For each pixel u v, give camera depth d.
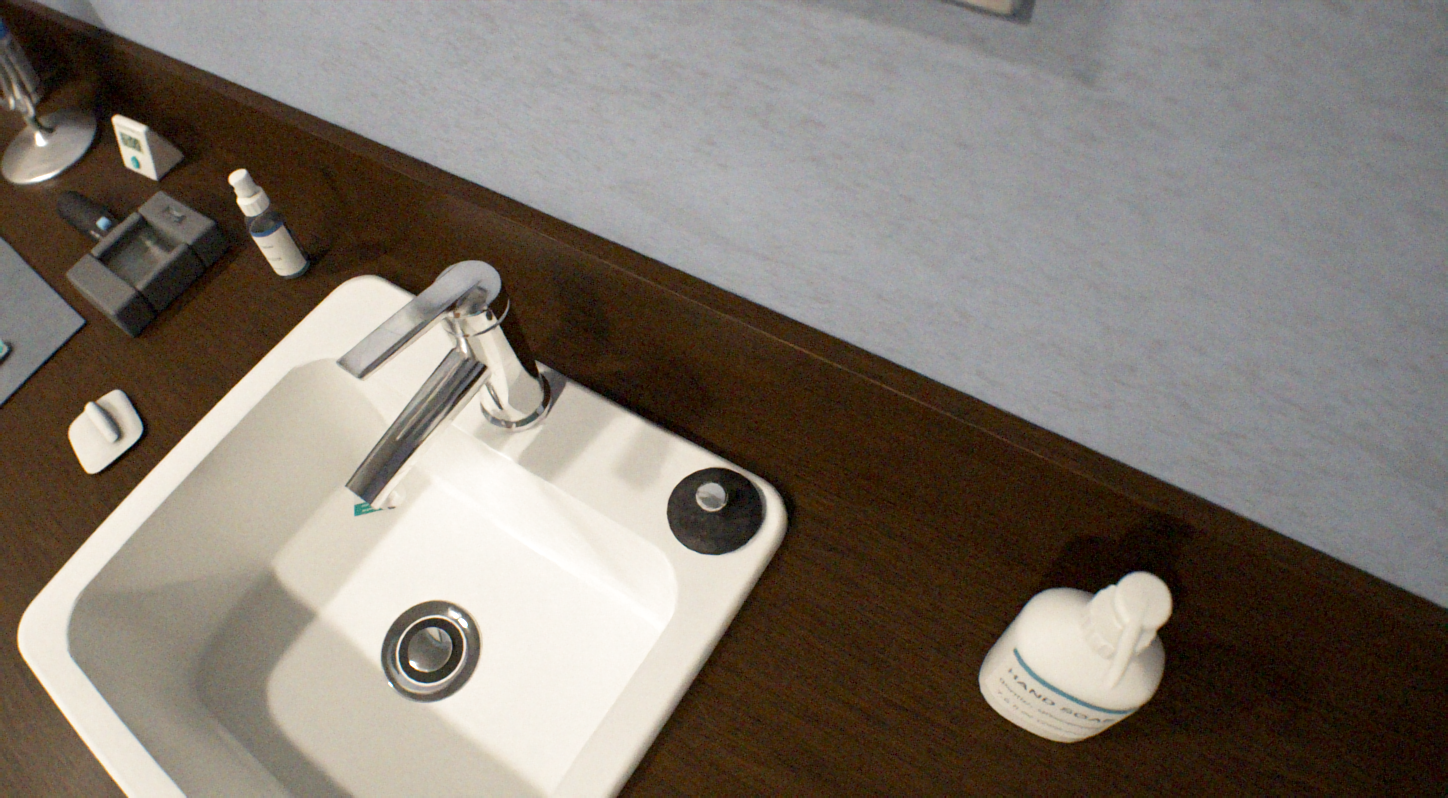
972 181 0.345
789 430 0.555
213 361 0.631
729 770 0.425
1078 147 0.302
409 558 0.654
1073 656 0.347
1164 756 0.405
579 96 0.452
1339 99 0.228
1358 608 0.355
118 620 0.533
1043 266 0.355
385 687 0.587
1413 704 0.378
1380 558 0.350
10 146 0.861
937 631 0.465
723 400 0.576
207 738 0.535
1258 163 0.262
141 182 0.793
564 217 0.557
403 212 0.654
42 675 0.459
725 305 0.500
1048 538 0.473
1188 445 0.380
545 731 0.563
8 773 0.423
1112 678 0.295
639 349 0.592
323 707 0.578
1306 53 0.225
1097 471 0.413
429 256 0.686
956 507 0.507
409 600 0.631
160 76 0.768
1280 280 0.288
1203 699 0.421
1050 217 0.334
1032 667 0.364
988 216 0.353
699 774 0.425
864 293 0.440
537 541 0.652
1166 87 0.264
